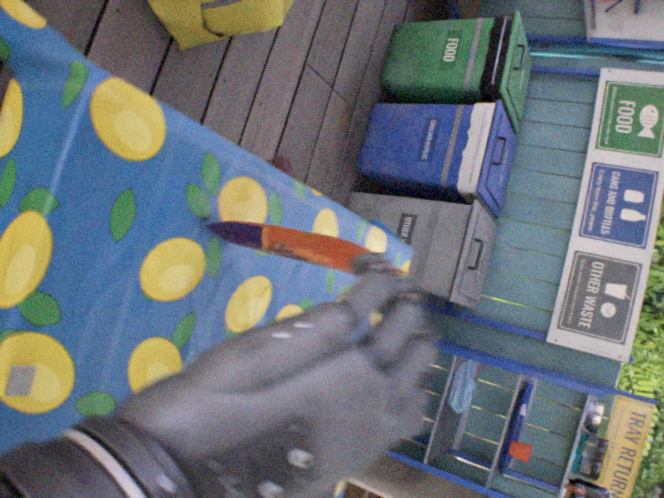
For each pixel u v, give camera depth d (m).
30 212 0.353
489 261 2.376
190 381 0.158
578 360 2.089
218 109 1.450
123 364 0.433
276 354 0.167
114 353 0.422
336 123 1.996
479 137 1.890
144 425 0.145
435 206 1.942
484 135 1.885
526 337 2.221
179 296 0.477
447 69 2.039
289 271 0.625
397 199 2.046
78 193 0.364
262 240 0.439
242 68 1.494
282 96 1.683
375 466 2.140
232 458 0.151
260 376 0.163
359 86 2.087
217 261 0.513
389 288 0.210
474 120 1.921
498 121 1.901
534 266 2.267
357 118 2.128
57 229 0.355
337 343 0.178
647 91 2.071
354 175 2.204
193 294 0.492
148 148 0.412
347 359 0.181
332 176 2.052
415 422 0.247
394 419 0.213
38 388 0.363
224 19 1.113
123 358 0.432
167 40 1.241
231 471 0.151
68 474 0.117
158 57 1.231
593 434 1.778
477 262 1.856
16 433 0.352
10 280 0.350
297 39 1.682
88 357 0.399
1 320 0.347
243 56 1.486
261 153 1.656
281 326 0.174
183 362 0.498
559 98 2.349
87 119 0.357
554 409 2.095
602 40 2.212
